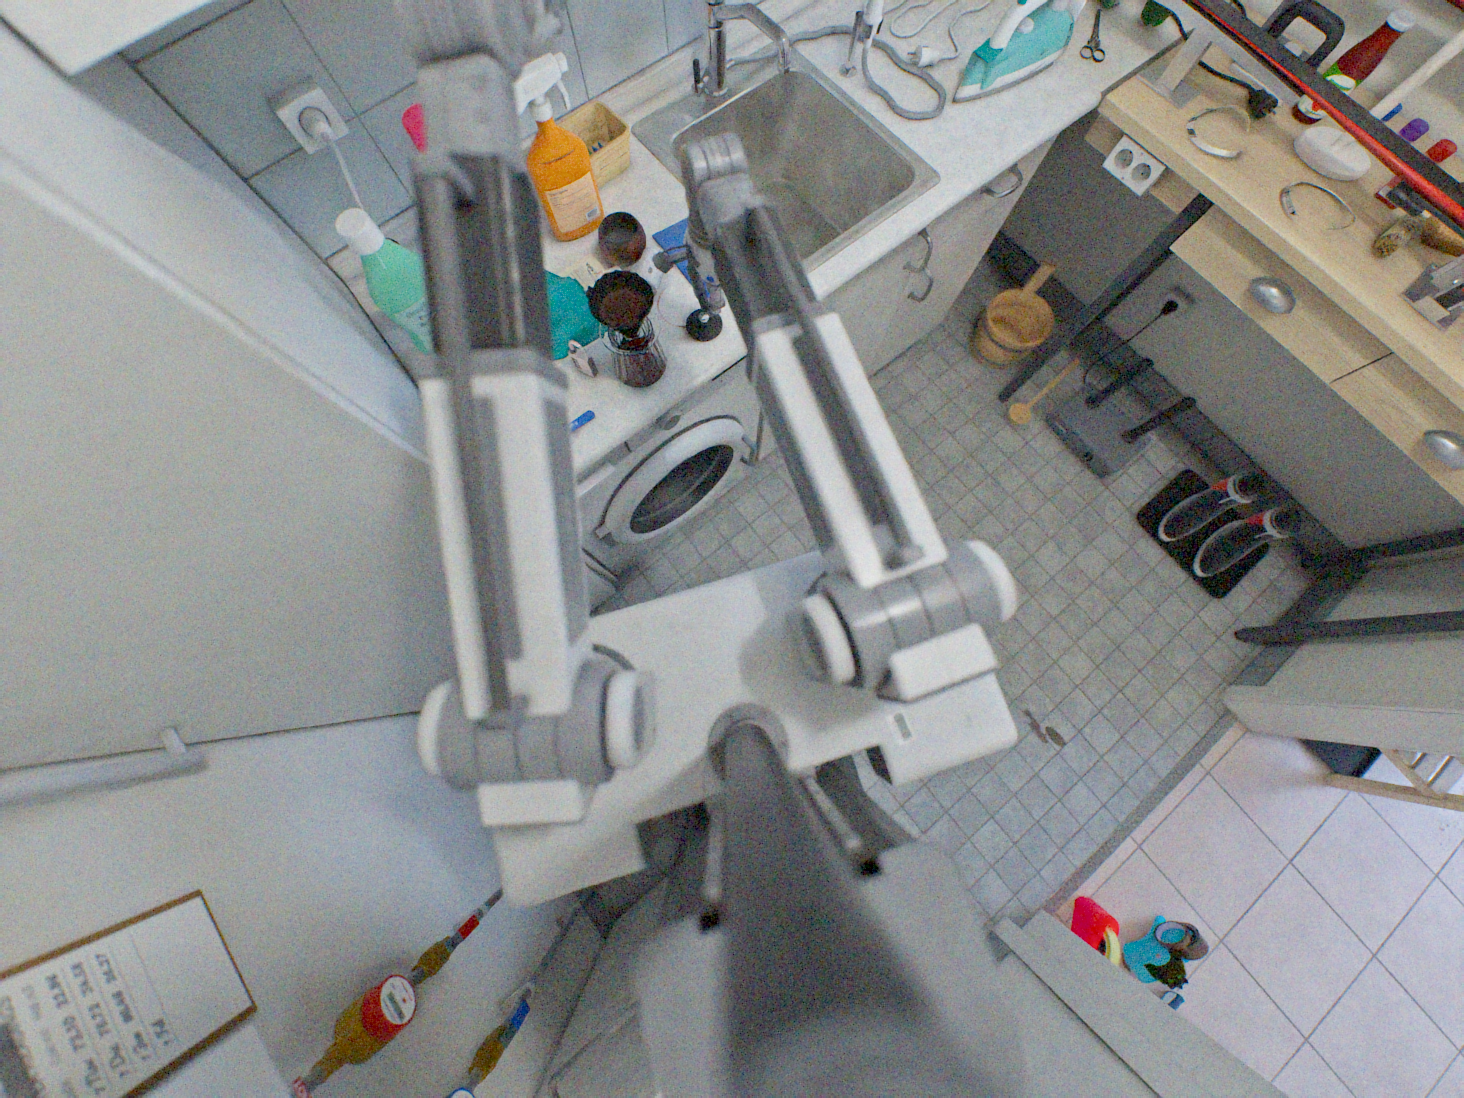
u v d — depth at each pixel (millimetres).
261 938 666
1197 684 1607
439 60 346
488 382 350
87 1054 455
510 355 346
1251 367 1524
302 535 561
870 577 417
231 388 390
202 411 389
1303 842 1493
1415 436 978
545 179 824
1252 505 1746
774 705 558
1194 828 1508
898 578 415
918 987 105
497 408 353
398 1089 685
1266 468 1662
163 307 322
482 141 339
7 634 421
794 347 467
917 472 1791
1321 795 1523
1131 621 1657
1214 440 1739
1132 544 1720
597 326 904
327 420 469
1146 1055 929
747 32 1053
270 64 666
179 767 654
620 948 1226
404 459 573
